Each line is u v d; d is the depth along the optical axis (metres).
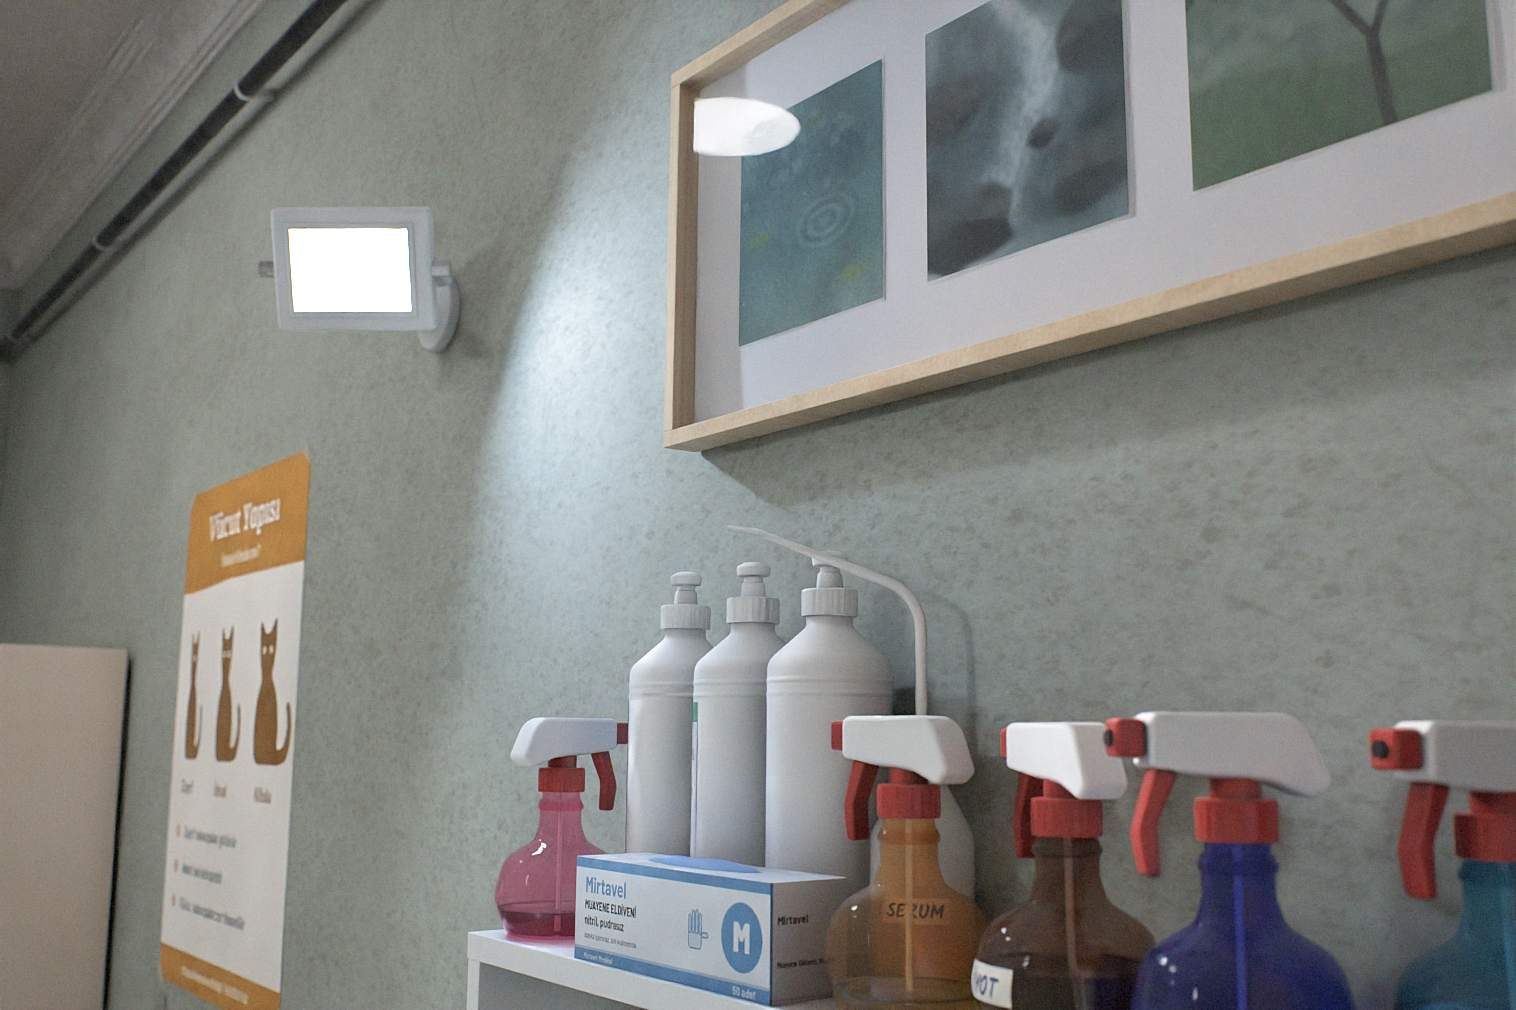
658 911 0.839
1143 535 0.767
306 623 1.739
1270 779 0.589
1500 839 0.540
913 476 0.914
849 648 0.866
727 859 0.901
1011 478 0.847
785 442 1.023
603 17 1.303
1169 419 0.761
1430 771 0.538
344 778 1.597
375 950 1.486
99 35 2.470
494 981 1.008
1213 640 0.725
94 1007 2.247
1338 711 0.667
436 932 1.379
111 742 2.309
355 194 1.758
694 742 0.936
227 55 2.284
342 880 1.572
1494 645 0.613
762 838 0.902
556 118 1.355
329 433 1.743
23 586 3.148
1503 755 0.546
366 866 1.525
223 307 2.153
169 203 2.476
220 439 2.095
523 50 1.427
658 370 1.167
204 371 2.197
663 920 0.834
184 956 1.982
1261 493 0.712
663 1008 0.820
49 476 3.045
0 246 3.480
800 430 1.011
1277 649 0.696
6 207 3.279
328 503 1.722
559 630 1.250
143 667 2.301
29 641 3.037
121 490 2.534
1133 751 0.588
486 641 1.358
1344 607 0.671
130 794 2.287
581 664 1.215
